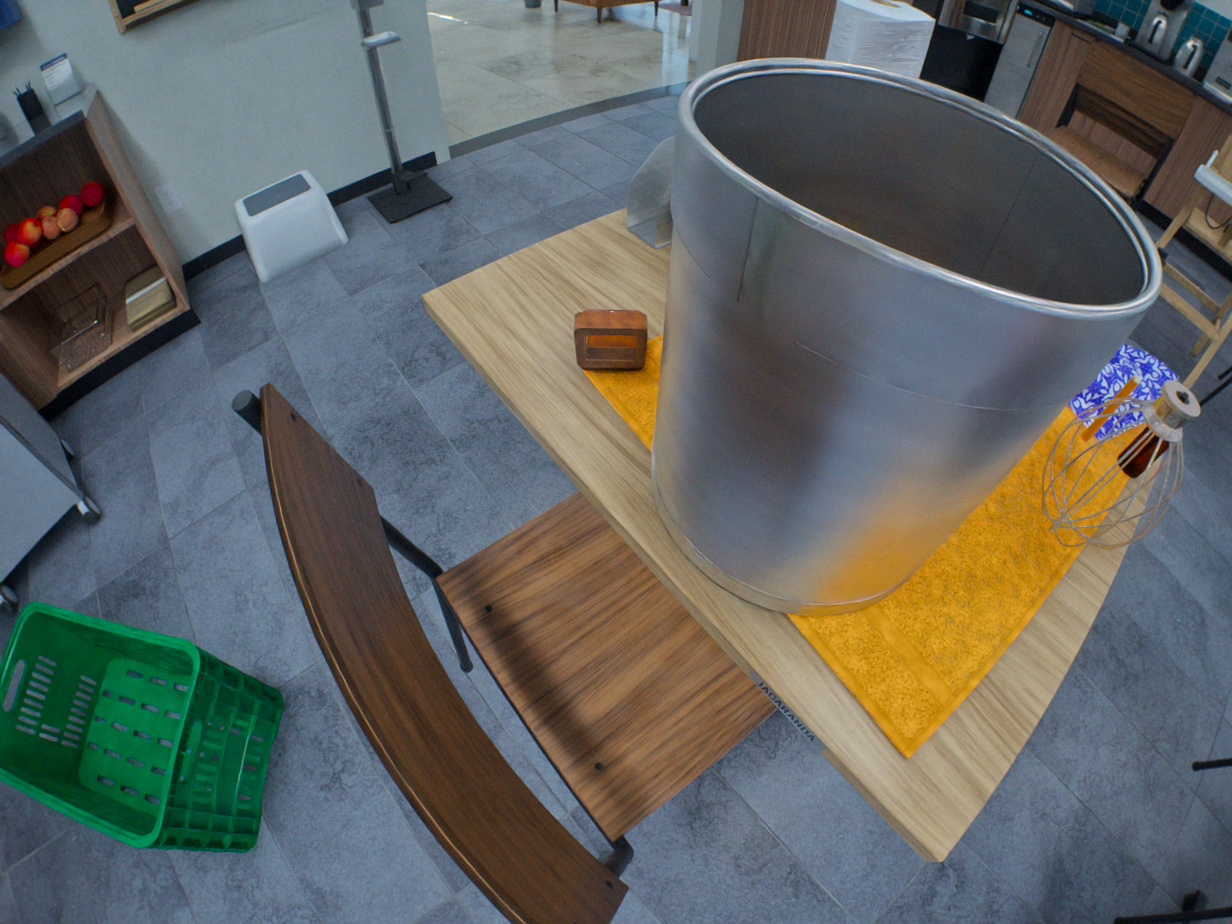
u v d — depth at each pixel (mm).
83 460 1320
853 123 331
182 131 1460
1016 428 217
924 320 175
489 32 3741
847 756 340
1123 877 797
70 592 1077
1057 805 911
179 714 956
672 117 2639
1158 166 1501
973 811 313
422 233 1952
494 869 244
